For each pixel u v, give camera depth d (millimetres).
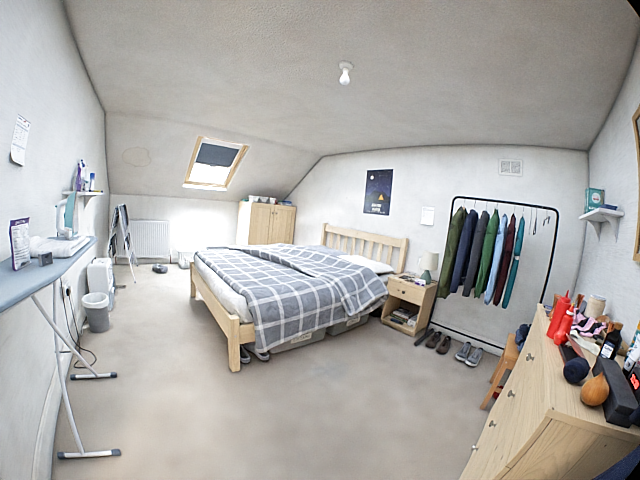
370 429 983
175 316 1909
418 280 2062
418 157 2402
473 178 1925
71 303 1125
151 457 573
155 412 839
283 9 699
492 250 1483
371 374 1500
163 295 2279
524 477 201
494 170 1747
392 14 652
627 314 334
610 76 302
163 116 2022
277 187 4104
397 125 1938
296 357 1650
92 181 1339
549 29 351
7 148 336
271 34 886
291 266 2143
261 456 761
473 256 1529
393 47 884
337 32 843
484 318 1809
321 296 1697
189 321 1886
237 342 1348
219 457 702
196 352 1475
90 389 769
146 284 2452
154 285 2483
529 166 1466
